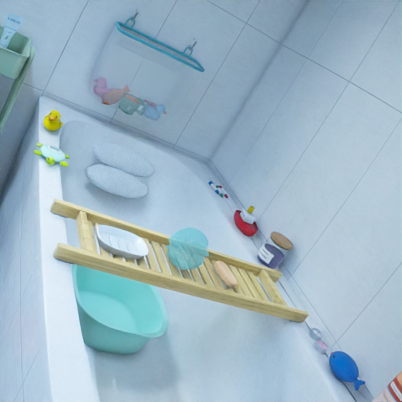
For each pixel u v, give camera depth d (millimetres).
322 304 1350
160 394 1400
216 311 1535
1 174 1951
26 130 1885
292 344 1235
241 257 1554
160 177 1993
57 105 1825
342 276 1320
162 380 1458
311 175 1568
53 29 1705
